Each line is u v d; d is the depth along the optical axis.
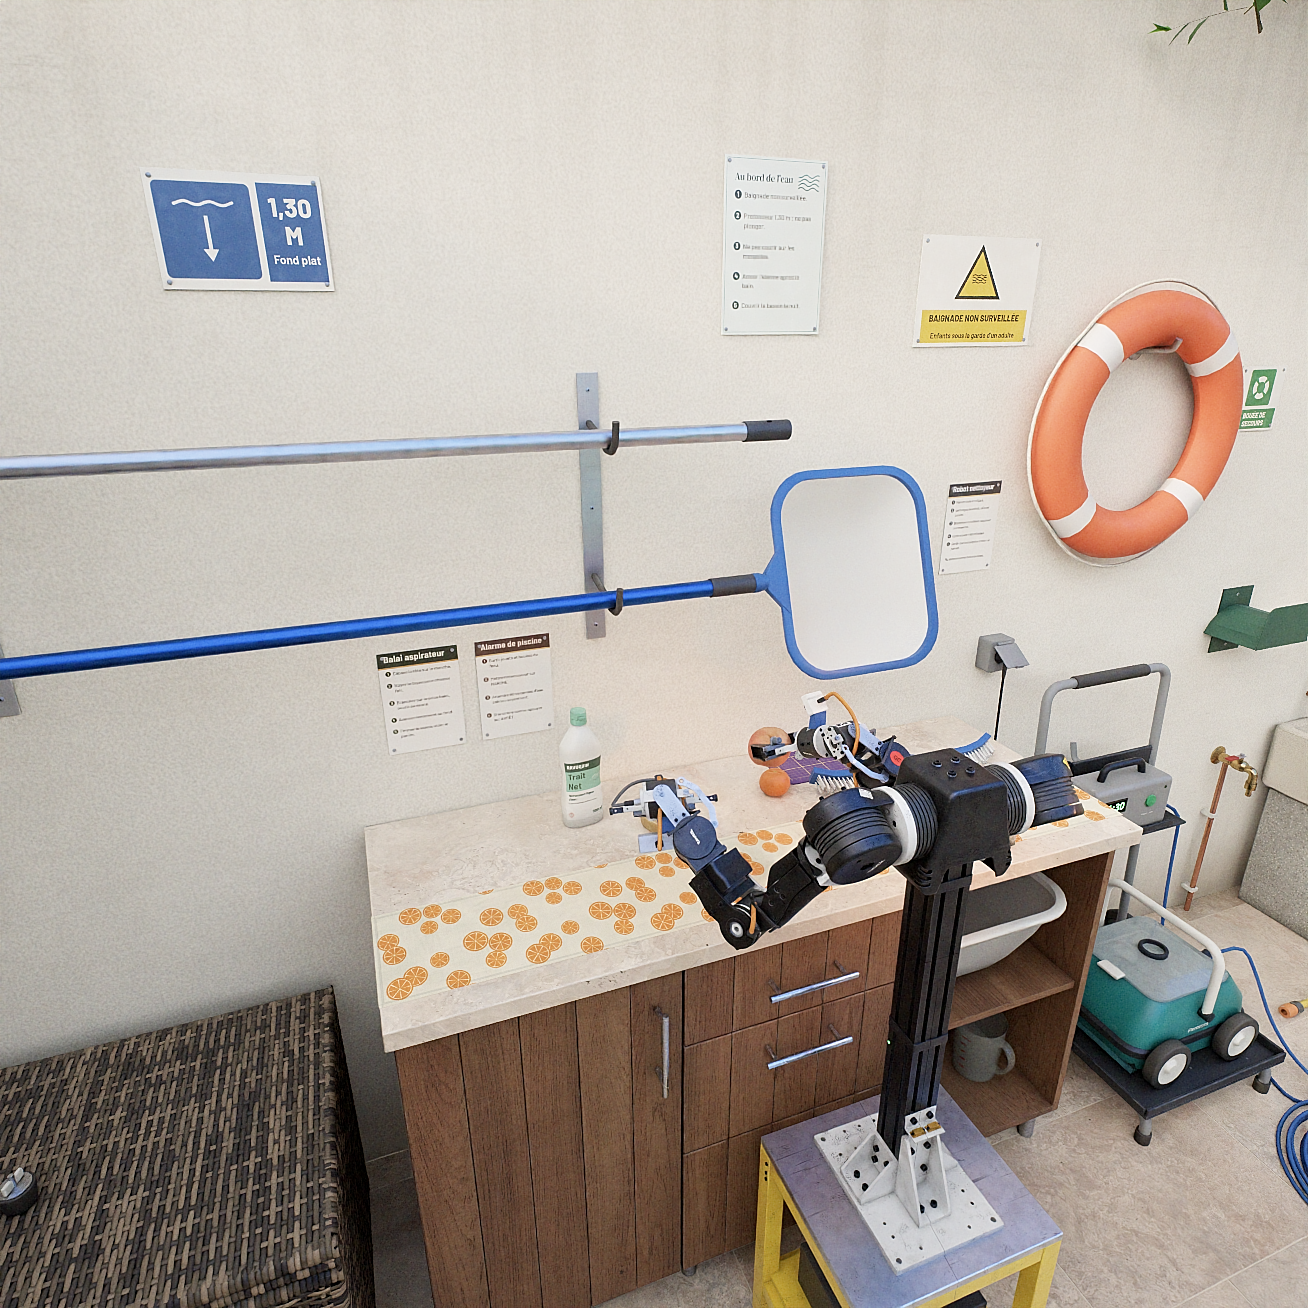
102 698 1.399
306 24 1.198
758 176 1.491
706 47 1.394
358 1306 1.351
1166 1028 1.960
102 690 1.395
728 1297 1.649
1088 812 1.670
